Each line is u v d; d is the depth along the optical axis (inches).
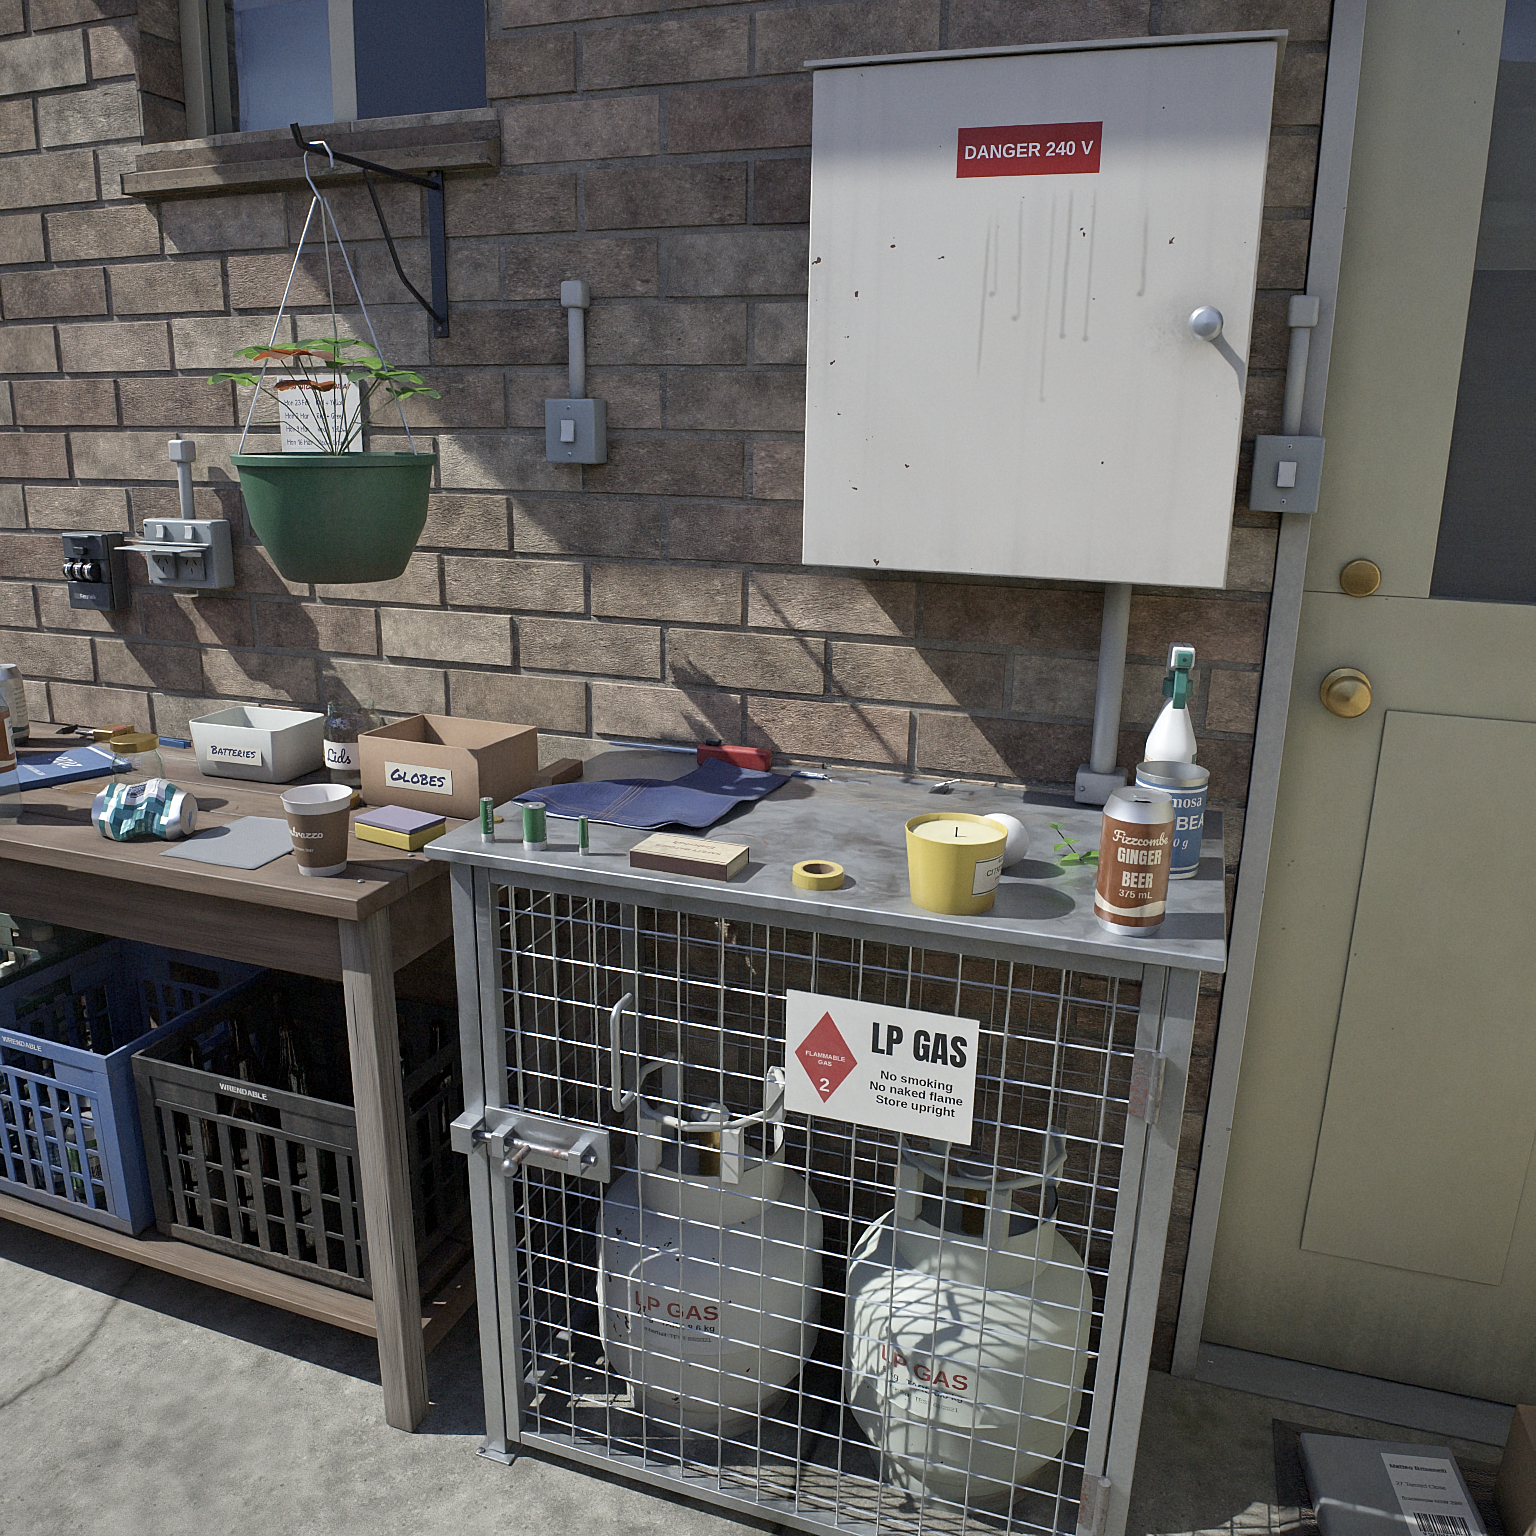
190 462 74.90
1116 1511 51.09
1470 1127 62.67
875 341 54.13
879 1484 55.25
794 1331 62.88
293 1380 67.16
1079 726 61.74
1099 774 59.94
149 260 73.49
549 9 61.58
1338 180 51.92
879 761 65.68
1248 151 47.50
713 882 49.71
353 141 66.89
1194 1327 67.42
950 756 64.31
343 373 70.90
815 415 55.83
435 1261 68.92
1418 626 57.99
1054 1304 50.08
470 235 66.04
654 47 60.33
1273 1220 67.63
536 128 63.40
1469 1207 63.67
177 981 81.69
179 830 61.82
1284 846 62.57
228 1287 66.75
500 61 63.01
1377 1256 65.98
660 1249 56.20
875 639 64.26
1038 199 50.49
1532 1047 60.69
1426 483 56.39
